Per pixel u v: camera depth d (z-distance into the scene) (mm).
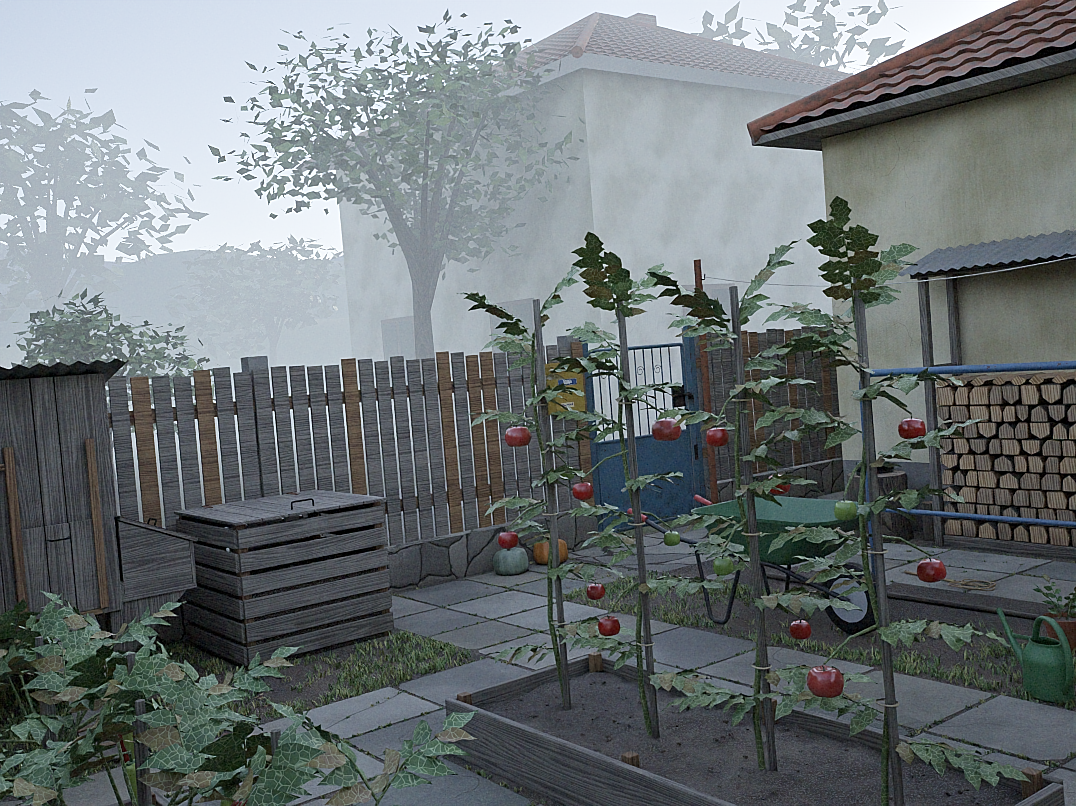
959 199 7030
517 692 4133
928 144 7169
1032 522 5311
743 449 3190
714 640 5146
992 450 6621
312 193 14326
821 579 2926
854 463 7842
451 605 6311
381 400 6764
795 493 9210
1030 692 4063
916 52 7650
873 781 3086
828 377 9517
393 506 6803
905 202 7337
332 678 5033
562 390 3804
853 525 5101
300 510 5457
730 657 4861
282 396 6359
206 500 6070
